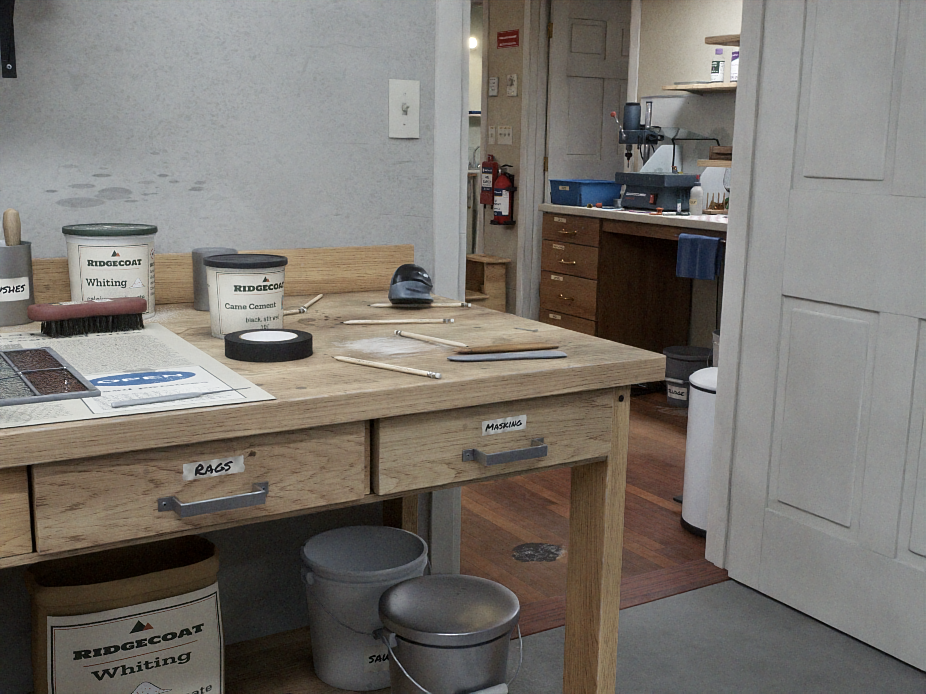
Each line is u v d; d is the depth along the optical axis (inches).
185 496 47.65
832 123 96.60
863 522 97.33
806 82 99.03
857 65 93.80
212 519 48.54
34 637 65.06
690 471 125.94
